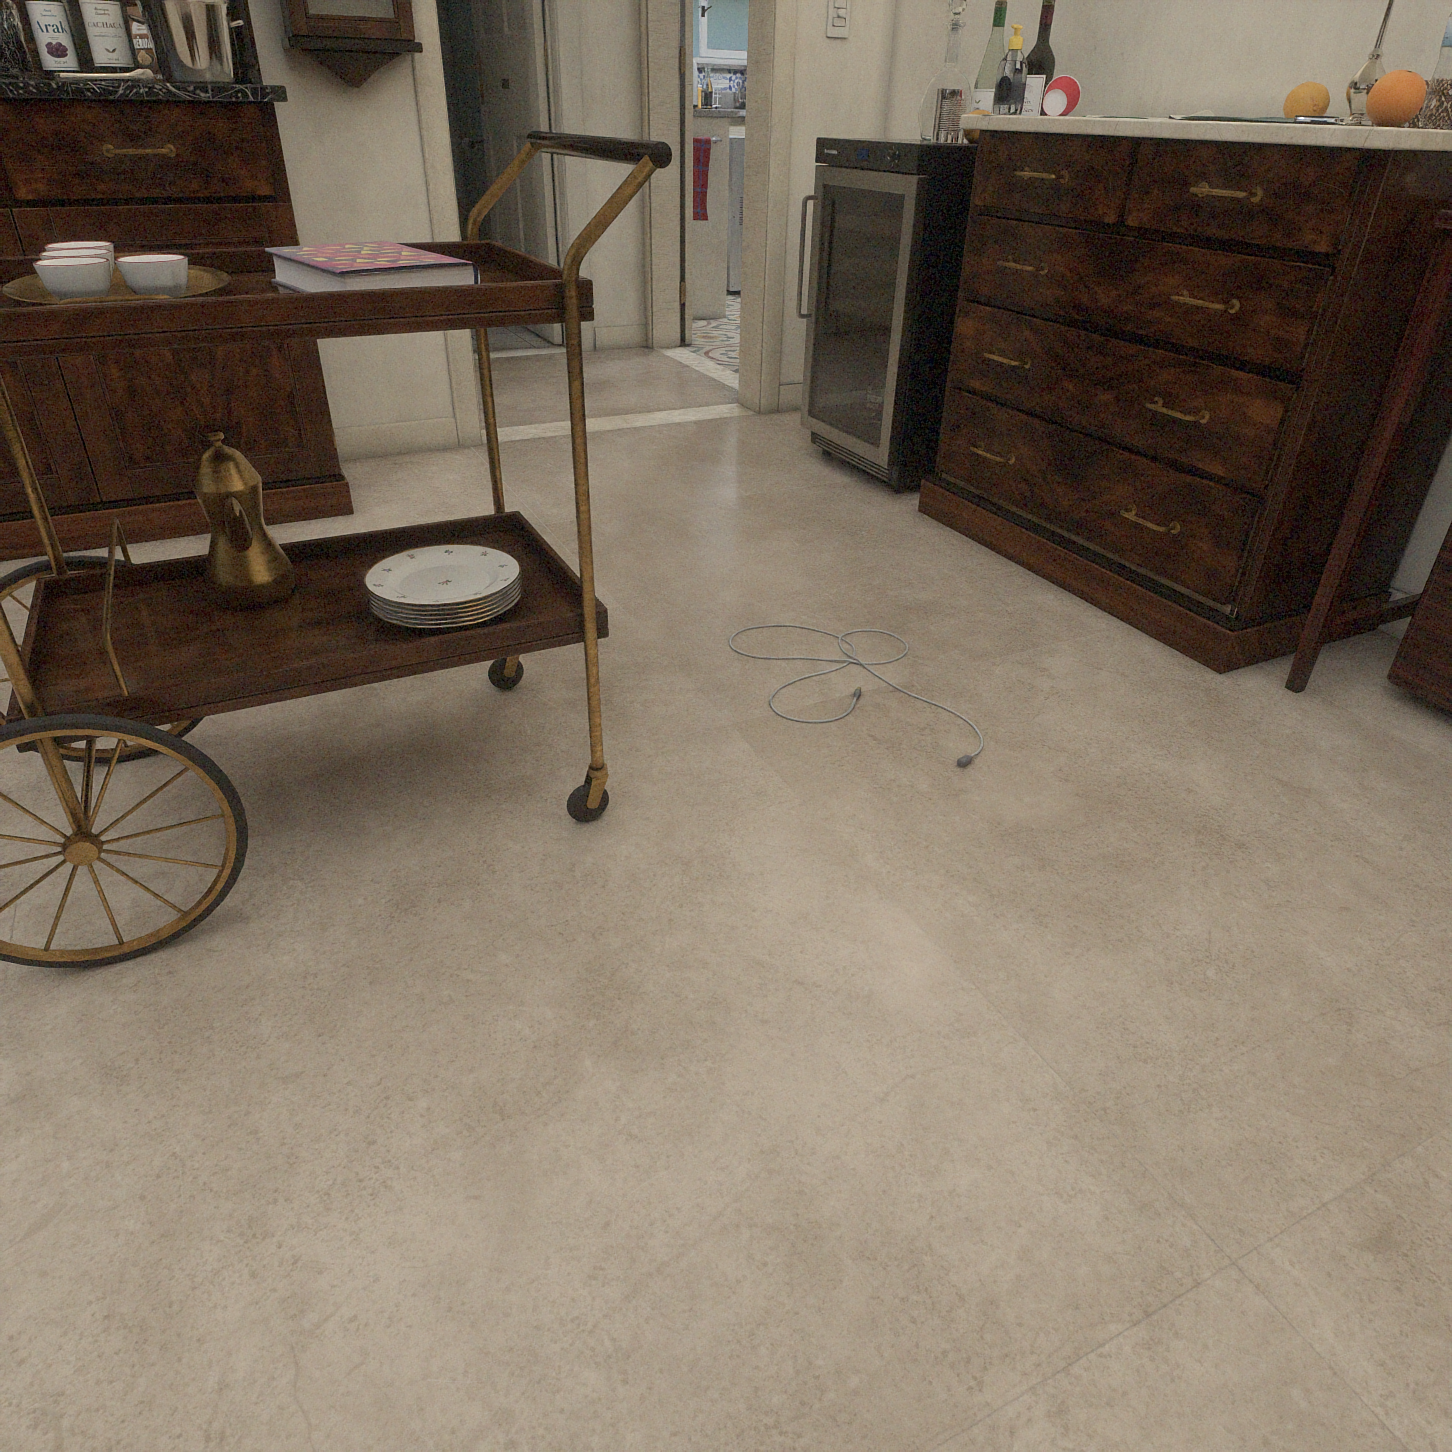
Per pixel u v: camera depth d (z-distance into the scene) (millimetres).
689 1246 913
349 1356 824
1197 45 2152
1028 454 2228
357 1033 1113
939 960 1231
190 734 1625
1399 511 1914
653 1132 1014
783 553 2349
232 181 2073
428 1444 771
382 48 2334
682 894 1323
